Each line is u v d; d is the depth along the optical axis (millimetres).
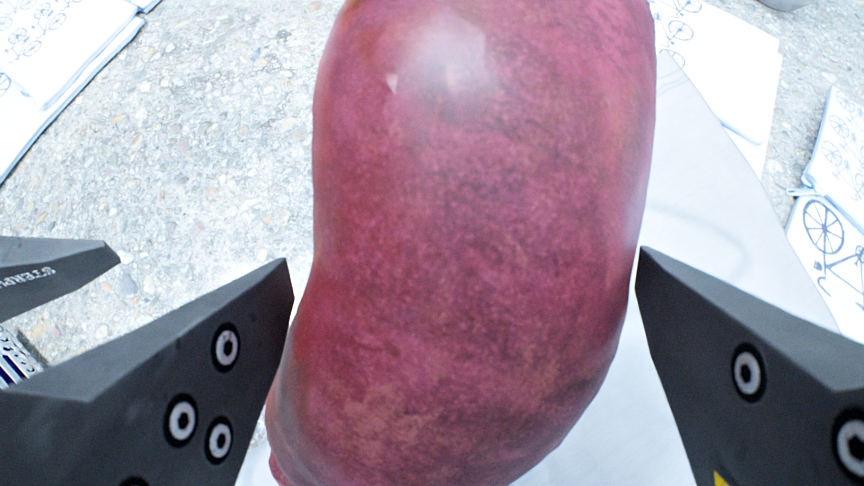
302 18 334
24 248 96
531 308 73
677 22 310
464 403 77
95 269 109
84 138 307
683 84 288
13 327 262
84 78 316
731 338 64
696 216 261
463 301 72
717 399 68
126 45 335
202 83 318
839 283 252
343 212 78
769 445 54
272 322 95
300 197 286
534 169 69
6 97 318
